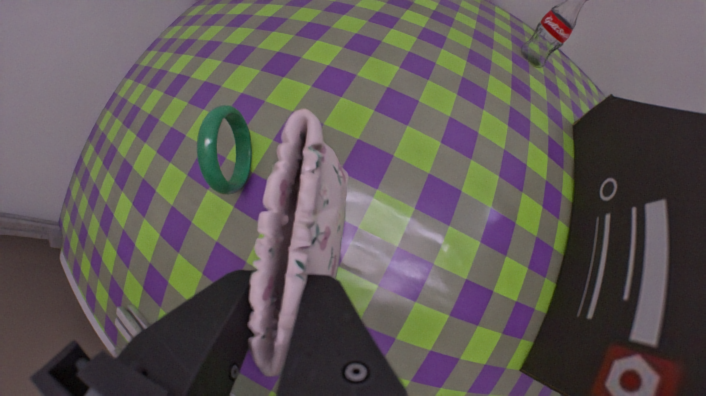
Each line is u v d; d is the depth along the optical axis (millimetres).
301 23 246
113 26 152
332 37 237
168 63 238
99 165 200
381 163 199
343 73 223
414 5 263
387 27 244
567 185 199
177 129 208
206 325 59
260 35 241
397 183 196
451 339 165
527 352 155
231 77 223
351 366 51
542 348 138
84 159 203
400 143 204
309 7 257
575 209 183
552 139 213
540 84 236
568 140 215
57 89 109
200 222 185
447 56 234
